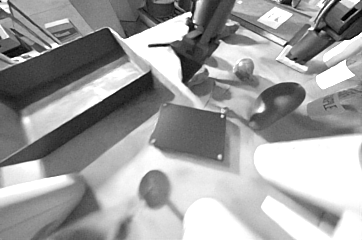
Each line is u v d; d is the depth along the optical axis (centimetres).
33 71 21.0
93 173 16.4
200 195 15.4
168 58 27.1
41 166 16.7
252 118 18.1
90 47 24.5
